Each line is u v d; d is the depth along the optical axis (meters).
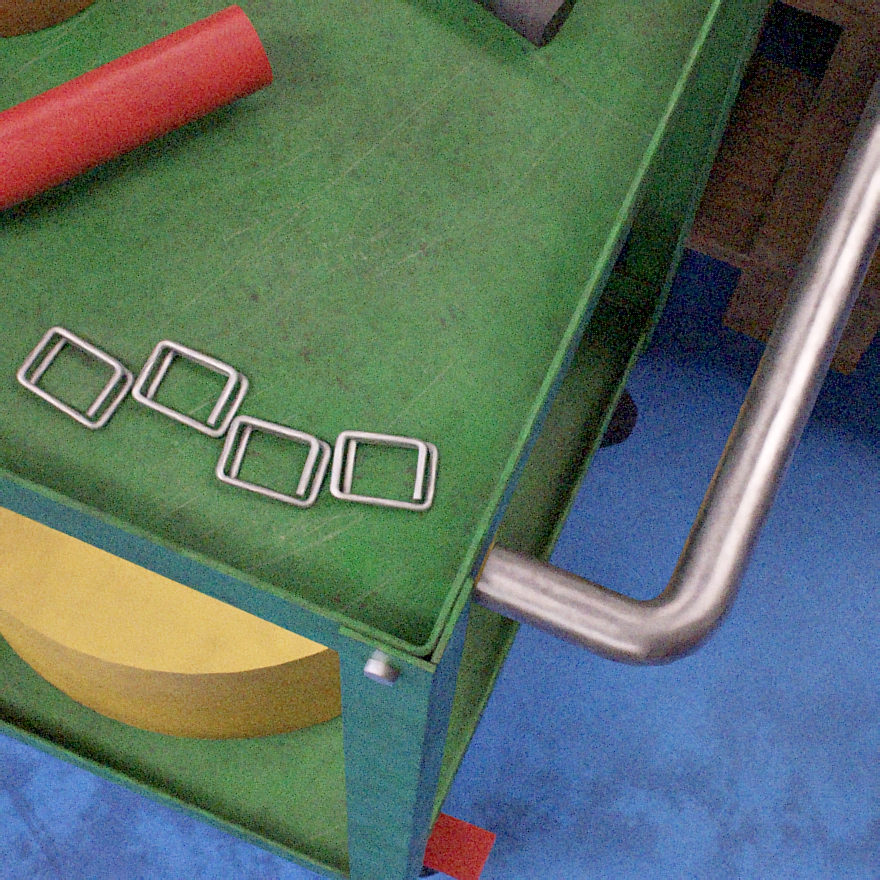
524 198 0.775
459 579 0.688
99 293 0.759
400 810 0.948
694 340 1.576
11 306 0.757
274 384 0.750
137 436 0.743
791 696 1.495
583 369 1.425
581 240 0.771
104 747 1.338
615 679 1.495
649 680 1.496
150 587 1.178
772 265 1.463
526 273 0.766
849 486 1.544
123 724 1.343
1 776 1.463
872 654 1.506
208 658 1.166
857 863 1.461
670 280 1.337
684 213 1.295
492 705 1.487
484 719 1.484
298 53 0.791
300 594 0.727
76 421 0.741
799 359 0.730
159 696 1.234
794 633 1.509
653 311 1.395
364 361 0.754
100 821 1.455
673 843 1.461
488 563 0.704
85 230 0.766
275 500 0.737
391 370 0.753
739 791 1.474
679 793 1.472
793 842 1.464
